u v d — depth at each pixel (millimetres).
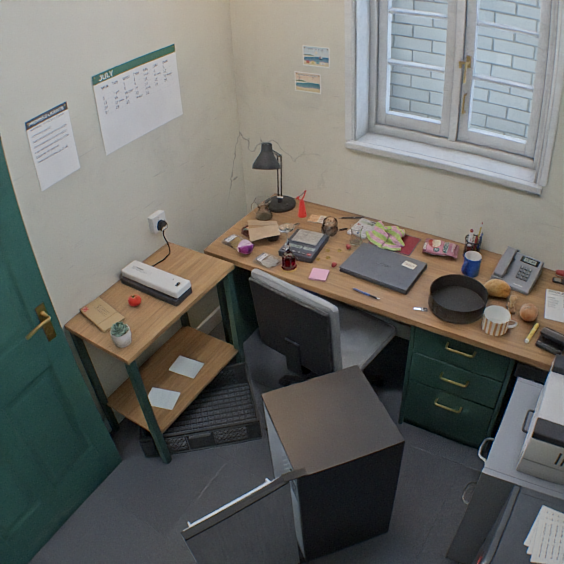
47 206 1944
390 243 2607
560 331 2091
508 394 2780
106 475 2397
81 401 2134
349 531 2020
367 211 2806
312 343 2186
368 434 1767
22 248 1671
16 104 1647
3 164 1494
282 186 3002
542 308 2209
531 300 2253
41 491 2000
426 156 2445
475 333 2106
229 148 2901
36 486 1967
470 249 2506
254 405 2599
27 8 1500
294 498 2275
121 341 2048
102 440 2316
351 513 1924
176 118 2456
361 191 2754
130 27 1997
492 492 1665
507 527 1353
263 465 2491
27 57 1605
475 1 2053
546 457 1521
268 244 2638
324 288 2357
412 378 2432
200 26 2367
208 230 2962
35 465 1945
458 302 2248
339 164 2729
